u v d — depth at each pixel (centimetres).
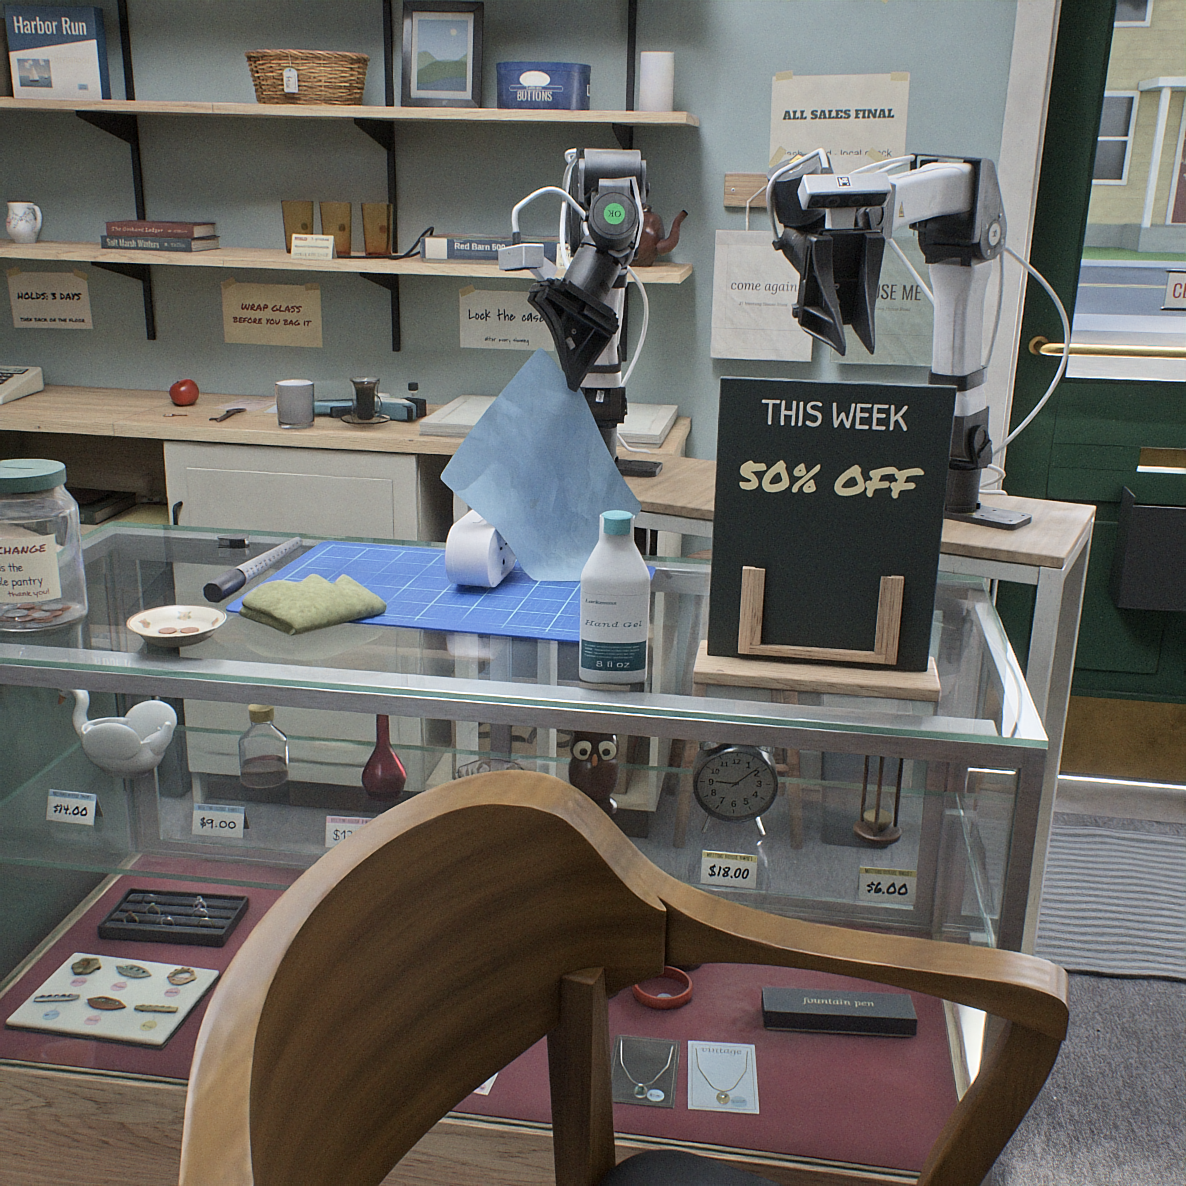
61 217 318.7
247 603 148.6
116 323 324.4
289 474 285.7
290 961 84.7
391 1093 103.1
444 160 300.8
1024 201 283.4
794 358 295.5
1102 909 279.9
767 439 130.5
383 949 98.7
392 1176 150.5
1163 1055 235.7
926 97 281.6
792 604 135.0
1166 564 306.1
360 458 282.6
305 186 307.4
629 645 132.9
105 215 316.8
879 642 134.0
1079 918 276.3
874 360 294.7
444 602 156.8
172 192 312.7
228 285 317.0
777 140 288.5
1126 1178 207.2
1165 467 315.1
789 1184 142.5
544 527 167.7
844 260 141.9
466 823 104.7
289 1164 87.0
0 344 330.7
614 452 208.5
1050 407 310.9
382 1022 100.2
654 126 291.7
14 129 314.2
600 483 174.3
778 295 292.0
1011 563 171.2
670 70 274.0
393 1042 102.1
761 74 285.3
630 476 205.9
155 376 326.9
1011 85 277.3
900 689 131.6
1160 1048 237.6
